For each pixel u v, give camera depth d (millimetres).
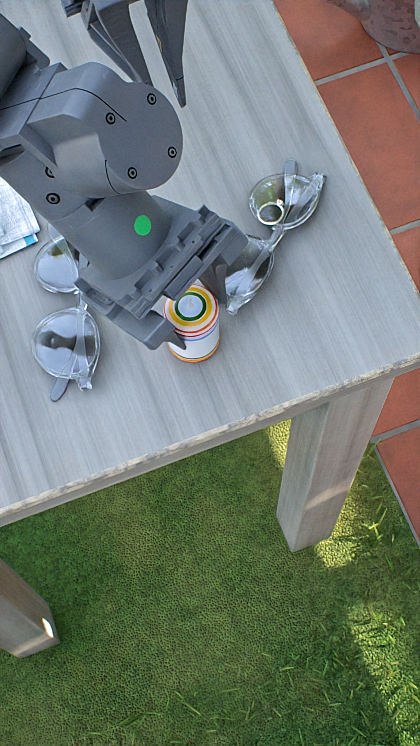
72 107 553
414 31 1743
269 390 806
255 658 1457
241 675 1450
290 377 810
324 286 836
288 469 1259
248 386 808
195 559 1506
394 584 1489
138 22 927
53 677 1454
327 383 807
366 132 1746
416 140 1739
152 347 660
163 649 1464
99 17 674
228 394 806
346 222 855
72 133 567
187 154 880
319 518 1350
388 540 1511
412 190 1707
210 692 1443
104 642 1469
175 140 590
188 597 1488
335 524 1520
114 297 664
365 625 1470
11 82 630
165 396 806
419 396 1585
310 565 1501
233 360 815
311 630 1469
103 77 560
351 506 1529
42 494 782
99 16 672
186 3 701
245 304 832
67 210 637
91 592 1493
